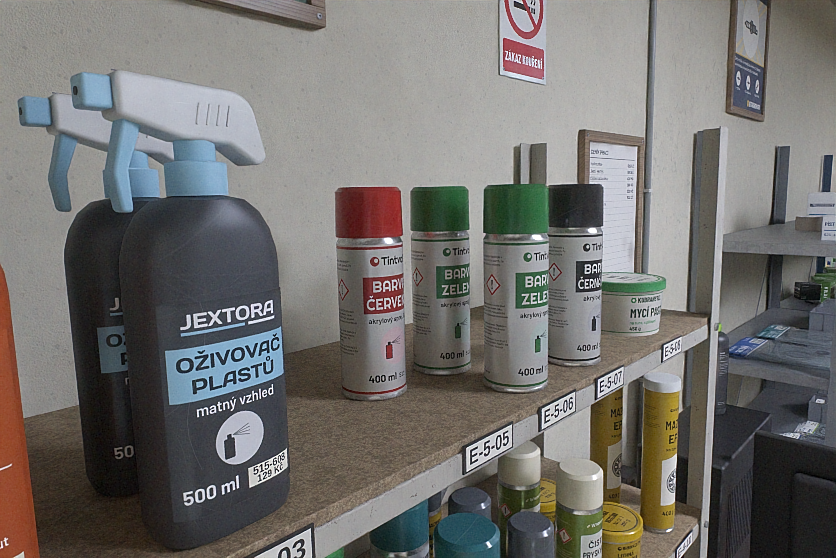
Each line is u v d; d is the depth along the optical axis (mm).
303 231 749
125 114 289
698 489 947
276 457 353
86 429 379
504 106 1041
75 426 502
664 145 1580
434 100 908
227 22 653
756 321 2264
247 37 672
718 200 852
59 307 554
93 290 357
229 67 659
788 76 2497
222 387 320
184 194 316
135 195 376
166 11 604
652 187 1543
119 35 573
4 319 252
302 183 742
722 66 1871
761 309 2475
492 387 573
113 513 361
